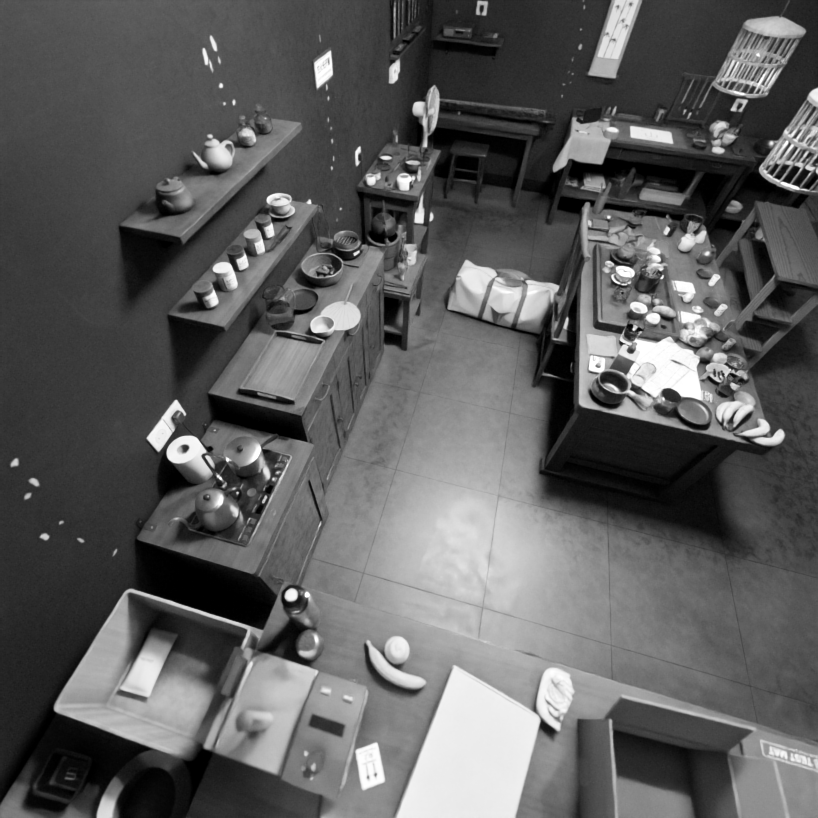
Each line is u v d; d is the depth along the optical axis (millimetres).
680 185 3986
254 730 817
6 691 1090
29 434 992
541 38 3477
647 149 3350
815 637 1973
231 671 917
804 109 1239
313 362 1718
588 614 2000
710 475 2470
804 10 2996
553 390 2816
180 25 1137
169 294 1327
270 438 1581
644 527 2266
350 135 2436
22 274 896
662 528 2266
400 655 1046
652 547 2203
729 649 1932
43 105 861
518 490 2372
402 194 2682
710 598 2061
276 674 952
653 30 3271
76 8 879
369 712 1020
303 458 1632
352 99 2347
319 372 1723
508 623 1966
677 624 1987
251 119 1523
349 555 2128
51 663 1210
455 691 1016
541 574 2103
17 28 789
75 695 1128
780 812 765
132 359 1242
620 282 2282
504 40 3547
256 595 1804
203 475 1529
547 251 3785
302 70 1779
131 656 1315
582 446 2191
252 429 1703
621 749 990
